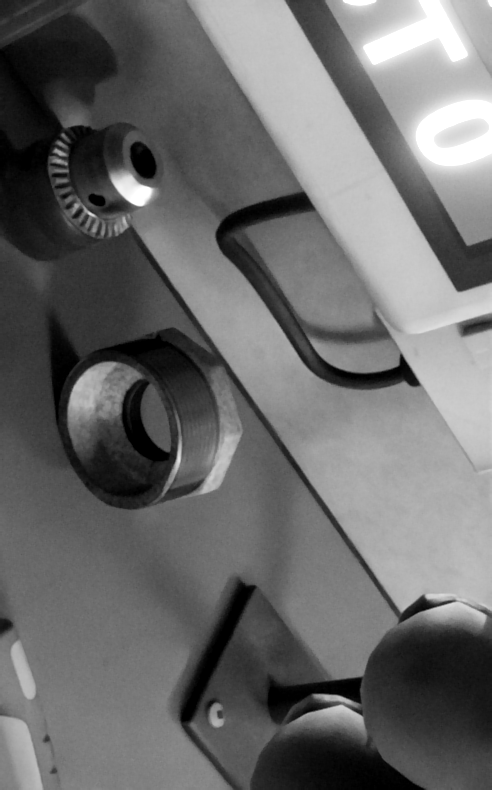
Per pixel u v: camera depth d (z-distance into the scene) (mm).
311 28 327
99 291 565
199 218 592
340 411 633
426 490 646
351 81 332
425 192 344
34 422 520
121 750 517
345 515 675
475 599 680
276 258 591
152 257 615
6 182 510
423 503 652
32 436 518
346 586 655
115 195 494
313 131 347
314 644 625
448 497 644
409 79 325
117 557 538
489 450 561
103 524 536
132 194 494
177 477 499
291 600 619
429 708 84
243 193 576
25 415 517
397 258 362
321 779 95
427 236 352
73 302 552
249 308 614
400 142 337
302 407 640
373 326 596
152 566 553
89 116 579
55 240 511
